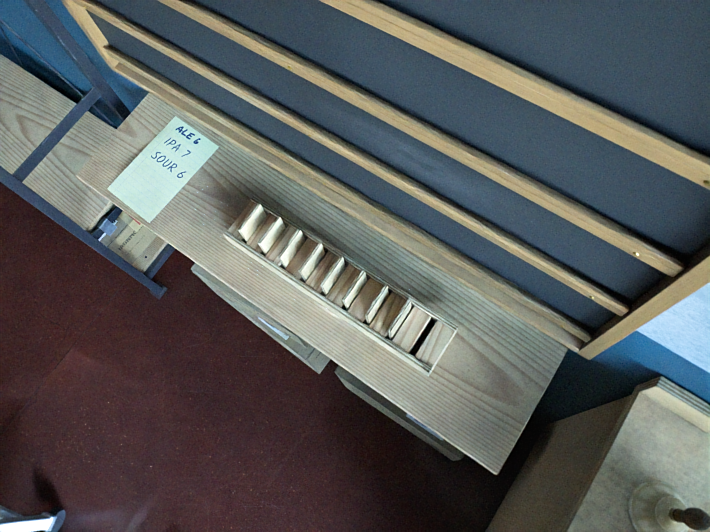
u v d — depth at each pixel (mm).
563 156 554
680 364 800
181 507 1762
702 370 773
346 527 1687
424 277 1099
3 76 1850
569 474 1090
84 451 1862
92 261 2124
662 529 807
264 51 729
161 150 1279
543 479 1274
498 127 581
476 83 545
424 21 518
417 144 718
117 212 1642
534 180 617
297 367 1886
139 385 1925
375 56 614
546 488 1199
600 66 434
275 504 1735
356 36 605
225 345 1943
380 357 1051
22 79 1835
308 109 835
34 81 1826
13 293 2112
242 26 747
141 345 1978
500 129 582
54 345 2015
